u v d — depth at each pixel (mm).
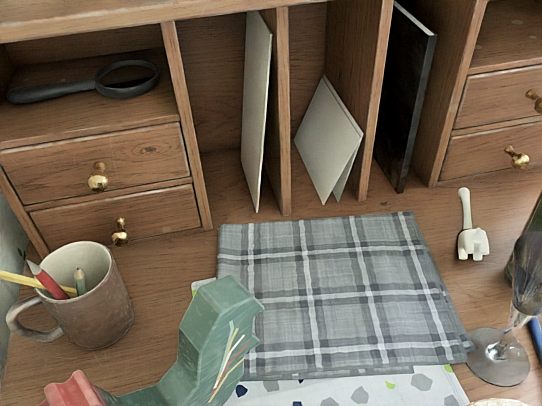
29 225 499
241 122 658
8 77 508
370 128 516
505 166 612
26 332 427
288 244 541
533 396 408
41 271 367
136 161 473
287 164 524
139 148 464
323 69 630
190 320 312
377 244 535
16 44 519
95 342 444
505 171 621
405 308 473
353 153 550
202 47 571
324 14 578
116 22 367
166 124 454
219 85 611
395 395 412
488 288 492
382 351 438
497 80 510
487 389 414
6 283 535
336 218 566
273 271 512
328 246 536
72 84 476
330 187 580
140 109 457
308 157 644
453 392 413
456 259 522
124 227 531
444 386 417
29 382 435
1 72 491
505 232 548
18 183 459
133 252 547
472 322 464
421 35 469
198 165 496
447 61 508
